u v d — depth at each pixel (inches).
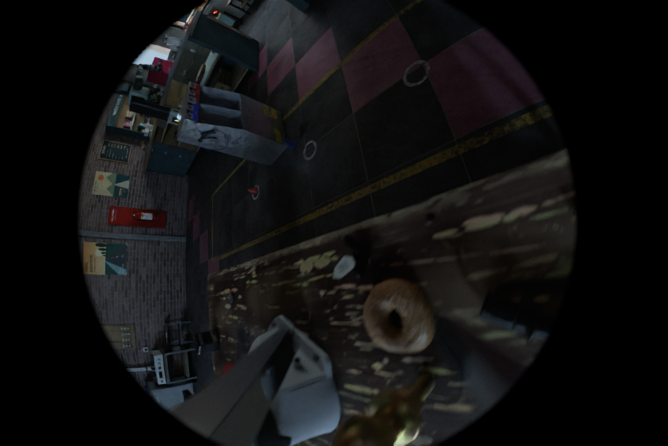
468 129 35.80
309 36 74.34
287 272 17.08
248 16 135.06
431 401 8.65
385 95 48.85
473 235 8.42
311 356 13.74
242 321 21.99
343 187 55.62
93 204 133.92
